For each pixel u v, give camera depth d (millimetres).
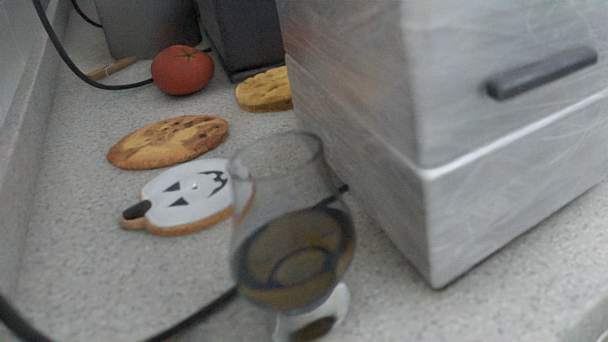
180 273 308
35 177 400
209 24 648
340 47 314
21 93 463
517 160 304
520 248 328
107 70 625
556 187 341
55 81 601
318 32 344
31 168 396
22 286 299
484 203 292
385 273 308
